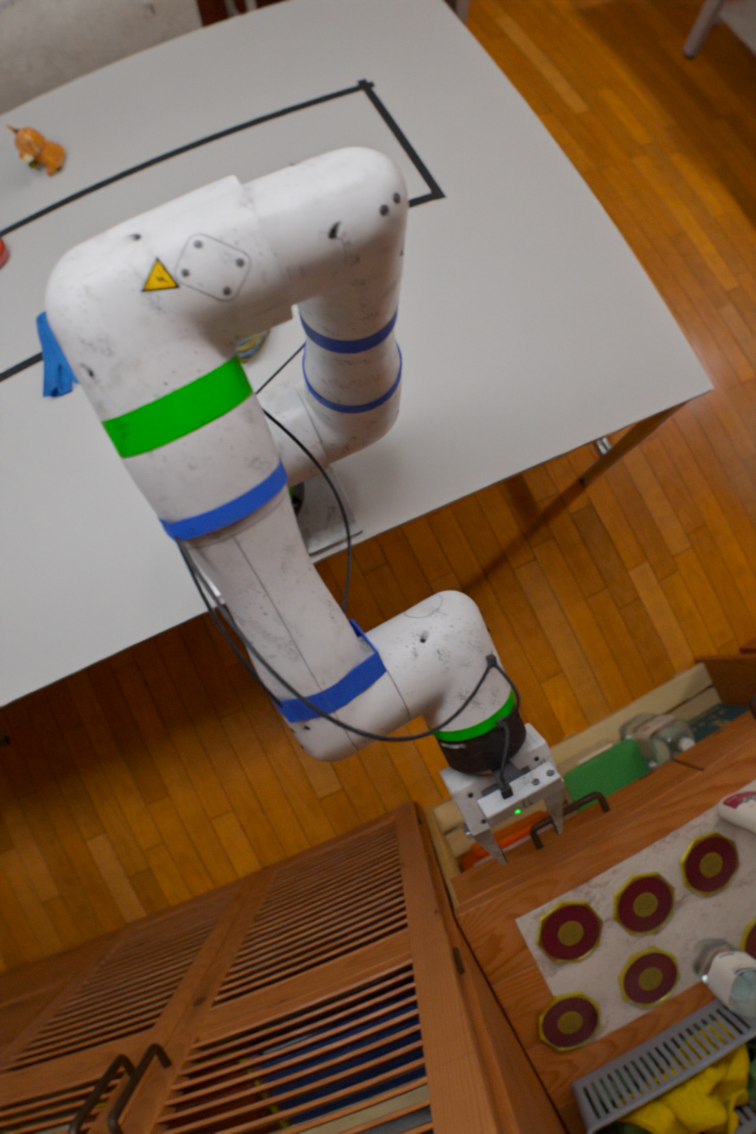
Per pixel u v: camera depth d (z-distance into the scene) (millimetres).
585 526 1774
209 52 1203
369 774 1688
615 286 1119
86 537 1057
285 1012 732
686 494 1787
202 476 475
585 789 1459
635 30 2044
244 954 1021
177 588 1045
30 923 1624
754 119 1988
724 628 1737
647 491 1788
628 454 1802
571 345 1102
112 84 1193
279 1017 730
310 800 1678
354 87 1184
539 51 2017
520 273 1121
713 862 864
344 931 933
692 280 1882
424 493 1066
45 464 1074
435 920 827
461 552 1765
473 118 1172
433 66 1194
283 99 1180
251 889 1416
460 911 876
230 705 1711
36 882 1641
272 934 1053
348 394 714
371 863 1226
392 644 641
